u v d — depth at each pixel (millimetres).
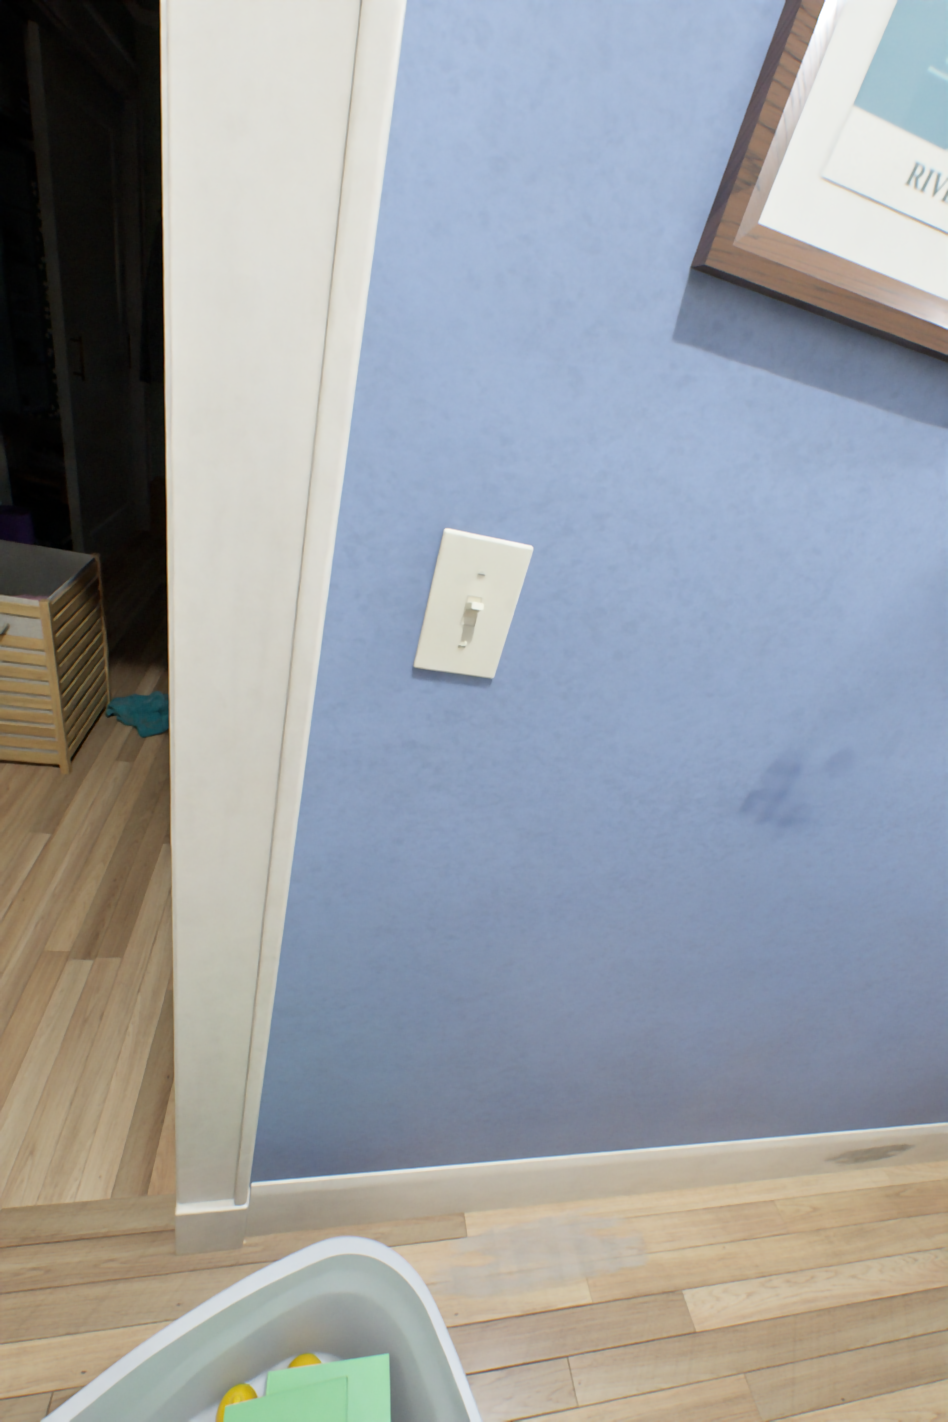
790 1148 1238
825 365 405
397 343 359
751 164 324
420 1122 928
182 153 288
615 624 491
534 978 758
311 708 460
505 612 463
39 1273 933
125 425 3310
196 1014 660
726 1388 1012
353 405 373
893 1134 1304
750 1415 990
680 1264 1146
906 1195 1363
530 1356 987
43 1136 1079
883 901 790
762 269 353
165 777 1938
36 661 1637
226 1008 663
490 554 435
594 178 331
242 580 405
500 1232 1121
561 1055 881
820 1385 1045
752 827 663
